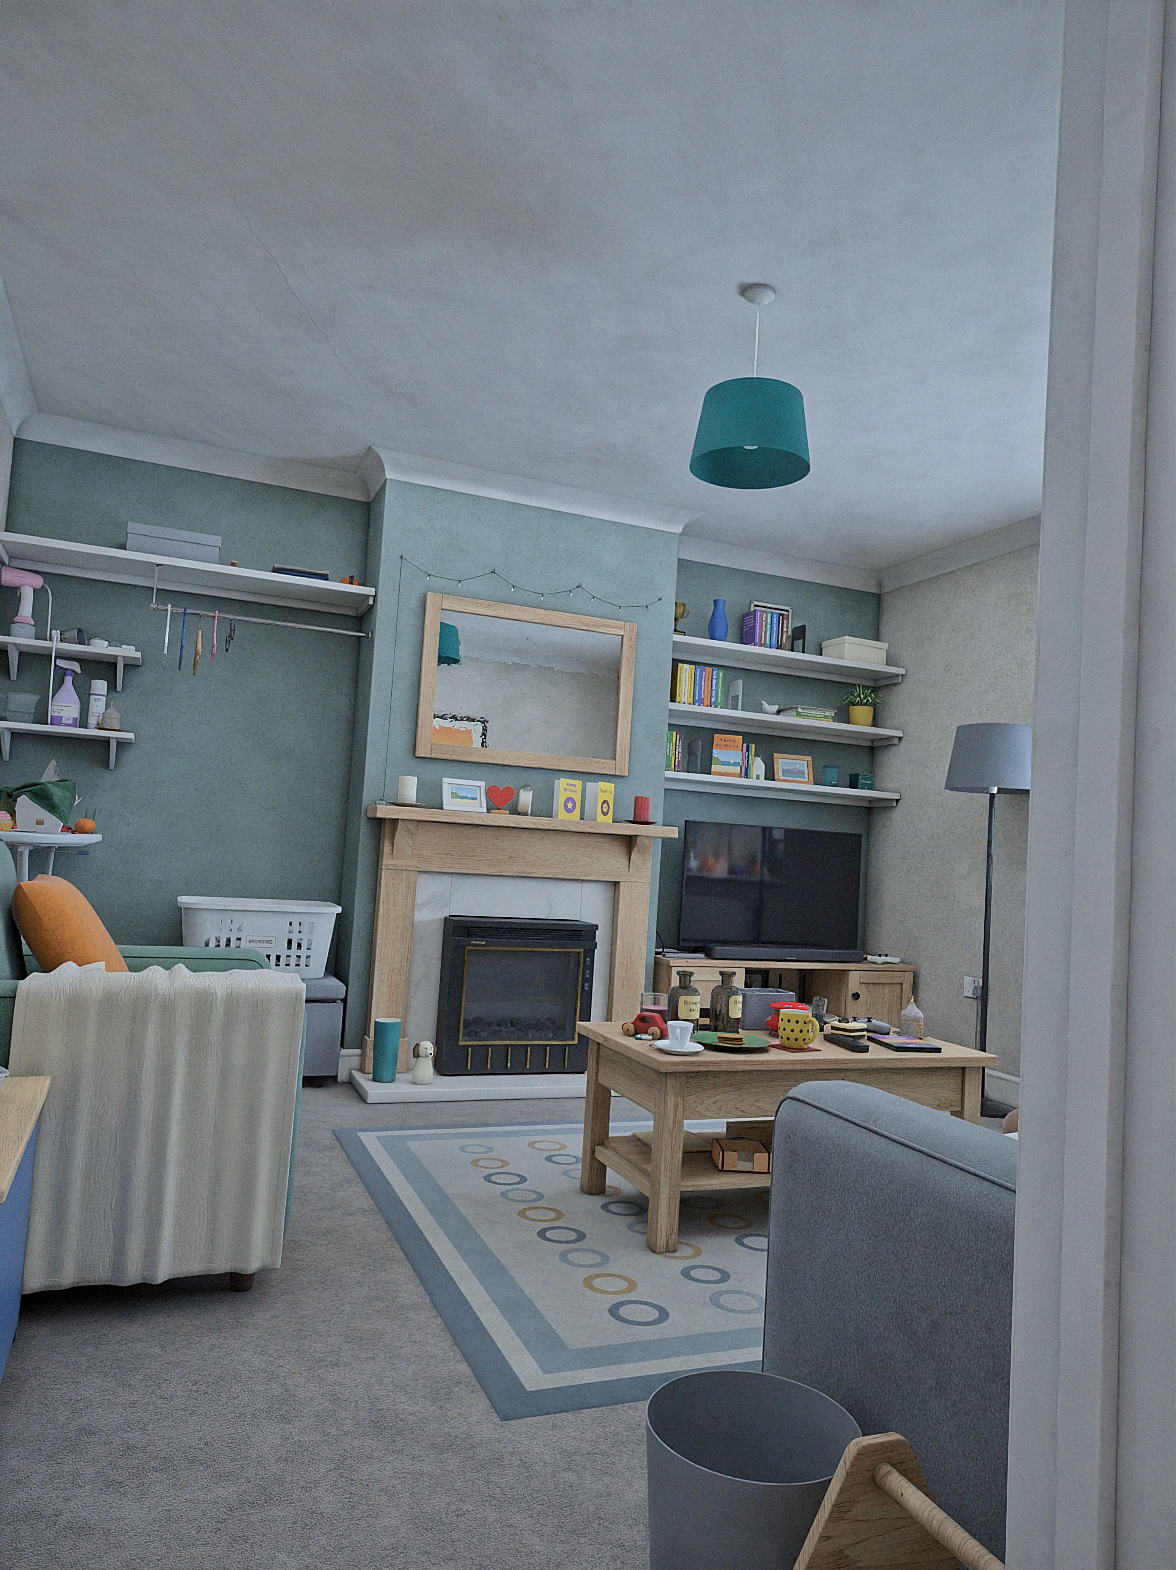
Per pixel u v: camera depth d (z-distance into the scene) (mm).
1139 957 568
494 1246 2513
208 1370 1879
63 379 3773
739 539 5112
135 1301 2133
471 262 2847
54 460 4177
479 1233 2592
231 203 2656
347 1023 4178
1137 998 567
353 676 4578
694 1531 1170
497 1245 2521
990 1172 1211
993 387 3382
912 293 2866
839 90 2144
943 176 2386
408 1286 2279
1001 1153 1241
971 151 2300
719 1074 2621
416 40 2083
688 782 5100
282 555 4485
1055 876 624
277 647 4465
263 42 2116
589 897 4540
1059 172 677
